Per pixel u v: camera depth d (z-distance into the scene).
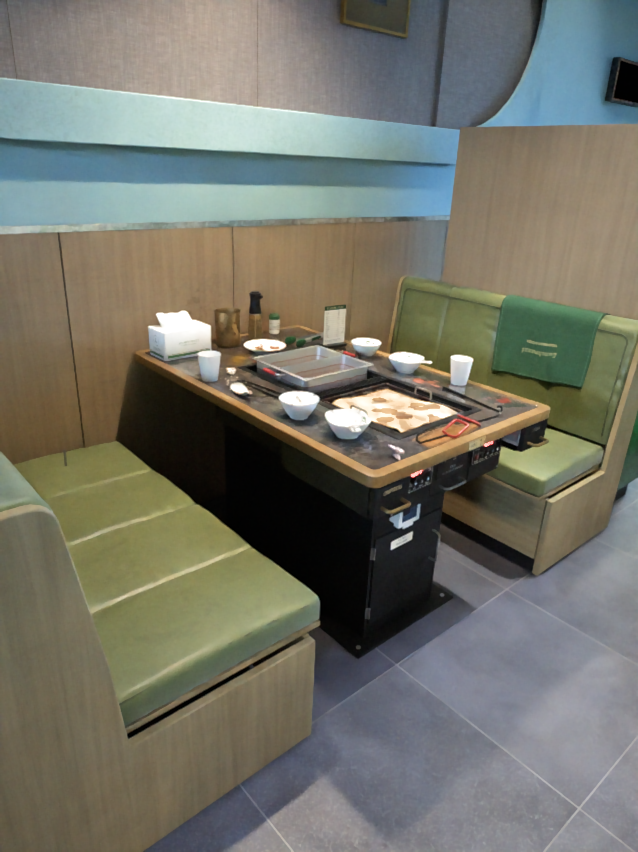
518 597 2.236
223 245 2.407
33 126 1.809
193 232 2.306
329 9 2.399
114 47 1.944
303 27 2.351
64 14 1.827
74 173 1.988
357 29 2.513
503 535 2.413
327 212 2.718
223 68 2.197
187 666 1.298
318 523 2.032
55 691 1.061
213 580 1.566
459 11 2.823
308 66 2.419
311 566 2.123
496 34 3.029
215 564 1.641
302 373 2.118
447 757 1.613
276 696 1.488
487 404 1.916
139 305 2.258
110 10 1.903
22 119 1.785
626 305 2.438
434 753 1.623
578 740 1.679
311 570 2.129
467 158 2.818
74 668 1.072
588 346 2.438
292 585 1.562
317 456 1.569
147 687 1.245
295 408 1.694
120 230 2.125
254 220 2.461
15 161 1.868
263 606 1.477
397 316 3.154
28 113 1.790
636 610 2.196
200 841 1.388
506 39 3.088
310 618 1.521
